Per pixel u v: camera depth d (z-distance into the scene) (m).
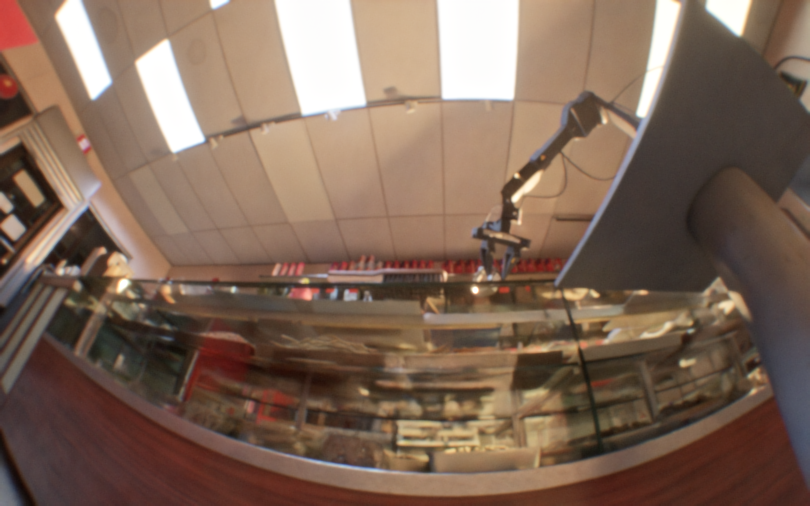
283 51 1.643
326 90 1.917
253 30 1.465
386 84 1.902
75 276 0.756
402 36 1.613
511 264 0.638
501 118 2.069
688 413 0.512
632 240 0.320
